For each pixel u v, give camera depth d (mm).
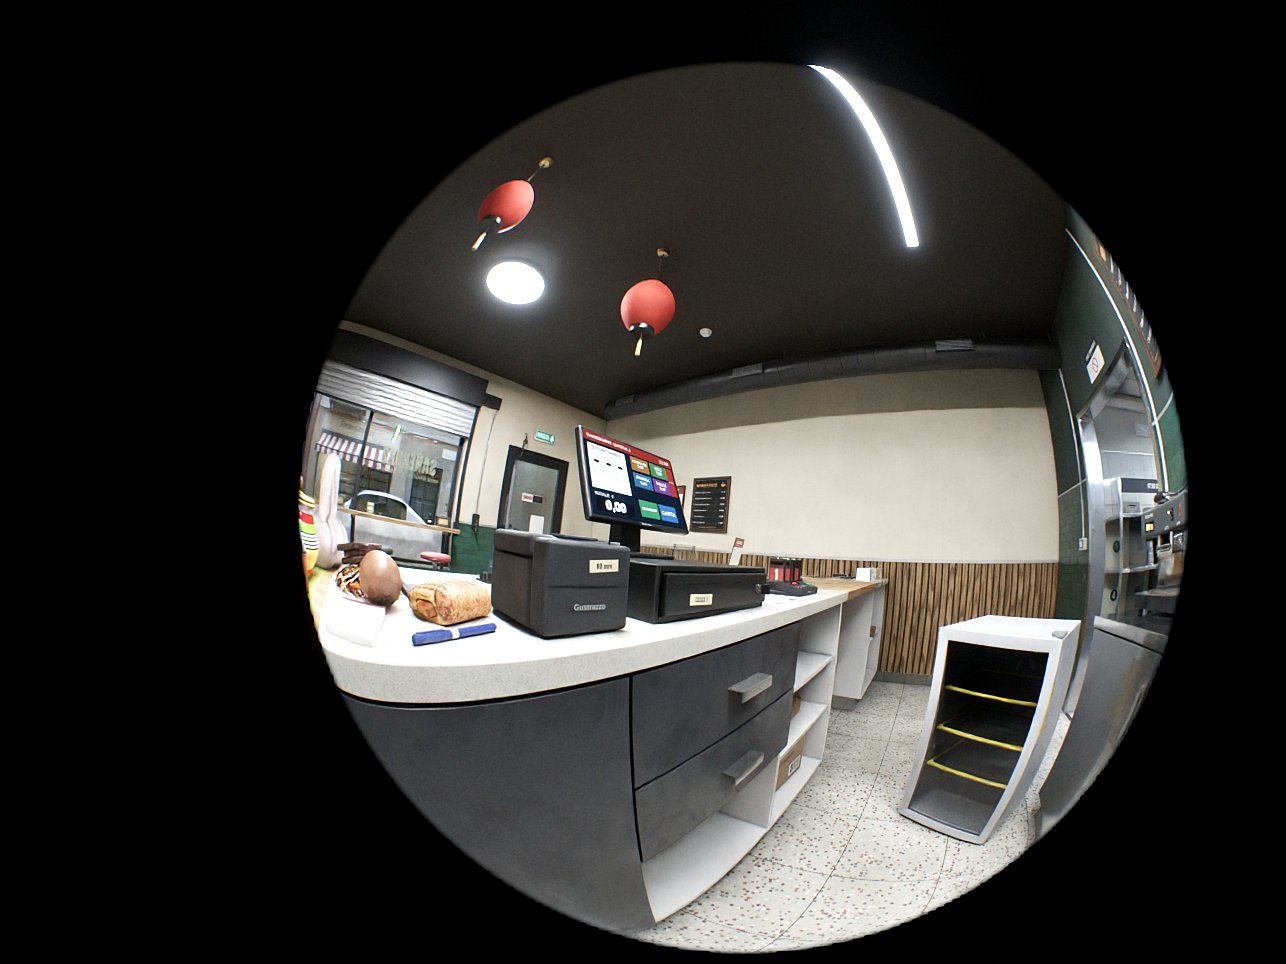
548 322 2618
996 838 562
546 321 2599
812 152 1075
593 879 267
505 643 317
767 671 781
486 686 244
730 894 581
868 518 3156
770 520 3634
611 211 1500
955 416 2864
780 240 1780
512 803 226
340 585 229
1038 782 810
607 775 358
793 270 2048
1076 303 1222
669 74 445
